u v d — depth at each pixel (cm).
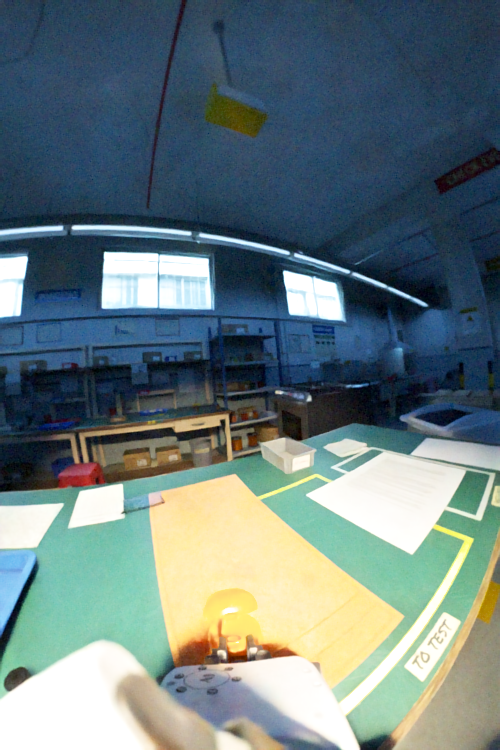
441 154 115.2
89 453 215.2
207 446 217.8
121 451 231.5
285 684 5.3
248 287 311.8
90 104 78.8
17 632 11.3
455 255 161.2
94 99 76.1
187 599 22.9
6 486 135.3
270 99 97.8
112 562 29.3
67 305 209.0
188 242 274.0
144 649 14.4
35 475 174.7
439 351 446.3
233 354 297.6
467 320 164.1
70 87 60.8
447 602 13.9
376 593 19.6
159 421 183.2
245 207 238.3
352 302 420.5
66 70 48.6
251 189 206.1
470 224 205.5
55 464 176.8
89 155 123.9
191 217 248.7
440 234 169.6
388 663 9.9
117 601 21.1
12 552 22.7
